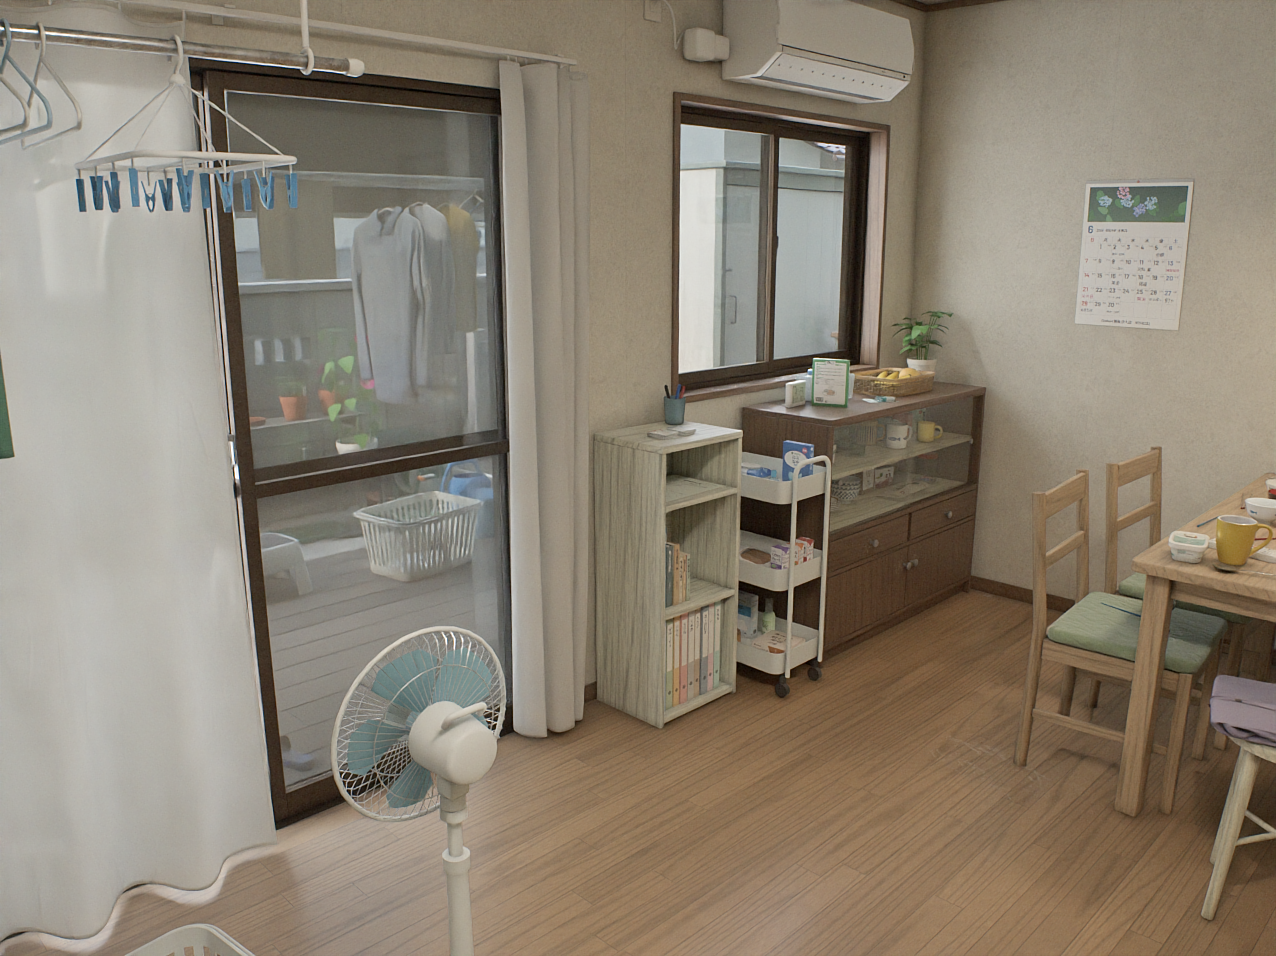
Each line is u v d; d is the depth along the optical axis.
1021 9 3.728
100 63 2.009
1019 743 2.813
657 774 2.800
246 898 2.245
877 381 3.782
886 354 4.191
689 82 3.116
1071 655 2.675
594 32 2.816
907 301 4.243
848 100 3.677
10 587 1.880
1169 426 3.608
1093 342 3.755
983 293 4.036
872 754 2.904
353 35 2.311
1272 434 3.367
